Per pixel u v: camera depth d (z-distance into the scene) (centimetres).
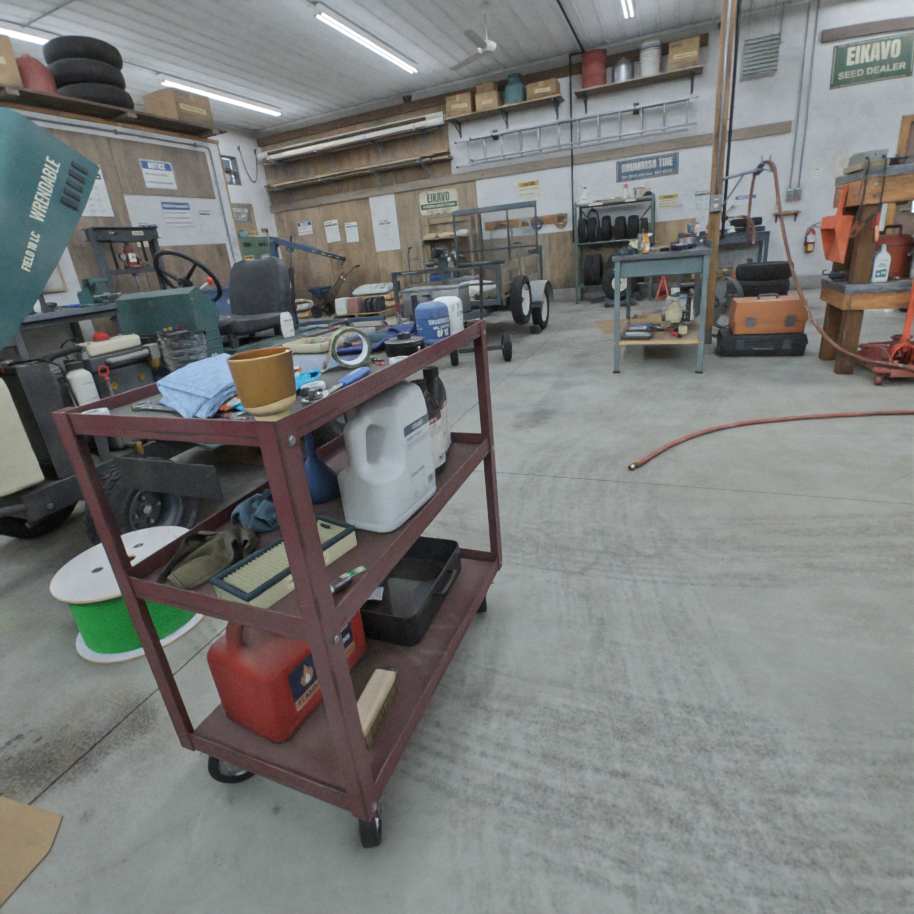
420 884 86.3
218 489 66.4
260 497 103.2
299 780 87.5
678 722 110.2
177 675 137.8
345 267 1023.3
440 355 101.2
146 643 90.0
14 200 160.8
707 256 341.5
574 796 97.7
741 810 92.2
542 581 161.4
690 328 408.4
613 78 720.1
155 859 94.0
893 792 92.2
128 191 467.2
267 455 61.1
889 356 307.9
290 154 936.4
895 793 91.9
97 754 116.6
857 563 153.8
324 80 761.6
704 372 370.7
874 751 99.7
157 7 504.6
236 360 59.8
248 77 716.3
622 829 91.3
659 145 749.0
